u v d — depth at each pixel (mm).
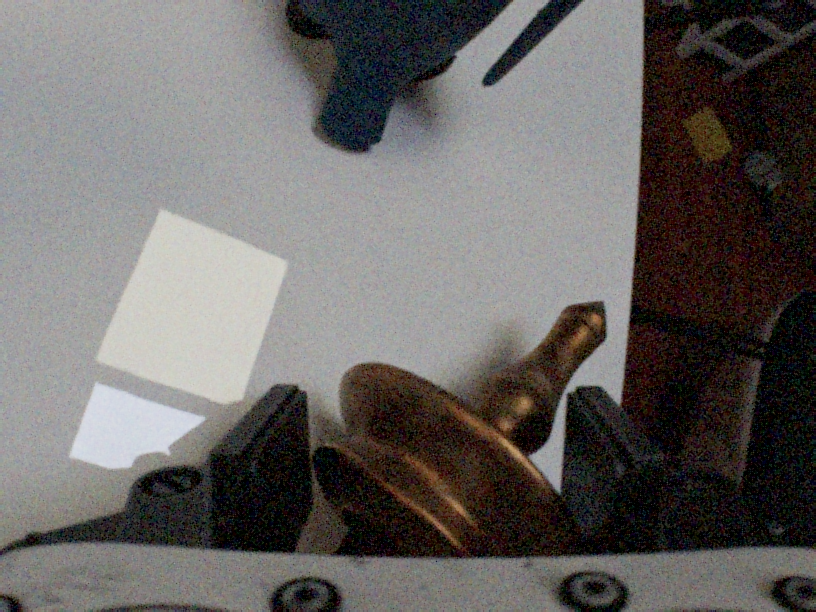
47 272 128
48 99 136
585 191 228
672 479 80
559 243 213
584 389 116
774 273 1648
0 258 123
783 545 68
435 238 186
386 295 172
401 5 137
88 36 145
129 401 131
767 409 428
